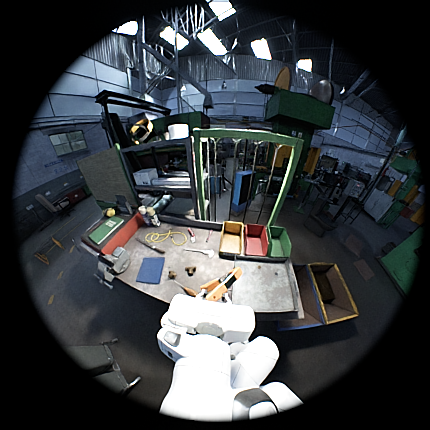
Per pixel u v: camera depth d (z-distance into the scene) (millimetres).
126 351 486
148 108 2332
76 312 569
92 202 2950
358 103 3630
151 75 4785
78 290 789
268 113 2153
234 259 643
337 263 1286
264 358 159
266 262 628
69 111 1697
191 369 64
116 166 743
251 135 493
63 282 765
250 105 6791
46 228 1540
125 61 2595
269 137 480
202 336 113
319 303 653
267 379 385
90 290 861
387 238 1448
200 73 5479
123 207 797
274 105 1750
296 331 702
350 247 1491
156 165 1139
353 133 5306
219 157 2835
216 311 186
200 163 638
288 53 3054
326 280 941
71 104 1633
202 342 102
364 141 5223
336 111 4926
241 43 3176
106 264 460
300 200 3147
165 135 843
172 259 655
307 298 786
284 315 377
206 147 950
